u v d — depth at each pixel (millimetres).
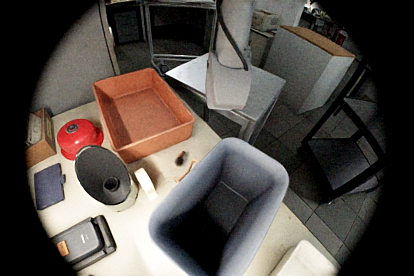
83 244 239
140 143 344
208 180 287
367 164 1293
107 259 262
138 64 2265
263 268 282
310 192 1283
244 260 178
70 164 367
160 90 537
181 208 244
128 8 2374
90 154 261
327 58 1360
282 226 336
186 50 2728
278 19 1985
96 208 315
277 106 1980
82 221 273
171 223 242
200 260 279
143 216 319
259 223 211
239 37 283
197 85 612
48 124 392
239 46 291
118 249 275
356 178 899
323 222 1130
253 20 1977
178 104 454
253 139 1036
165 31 3310
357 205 1237
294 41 1596
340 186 1020
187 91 634
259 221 214
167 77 649
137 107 512
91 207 314
